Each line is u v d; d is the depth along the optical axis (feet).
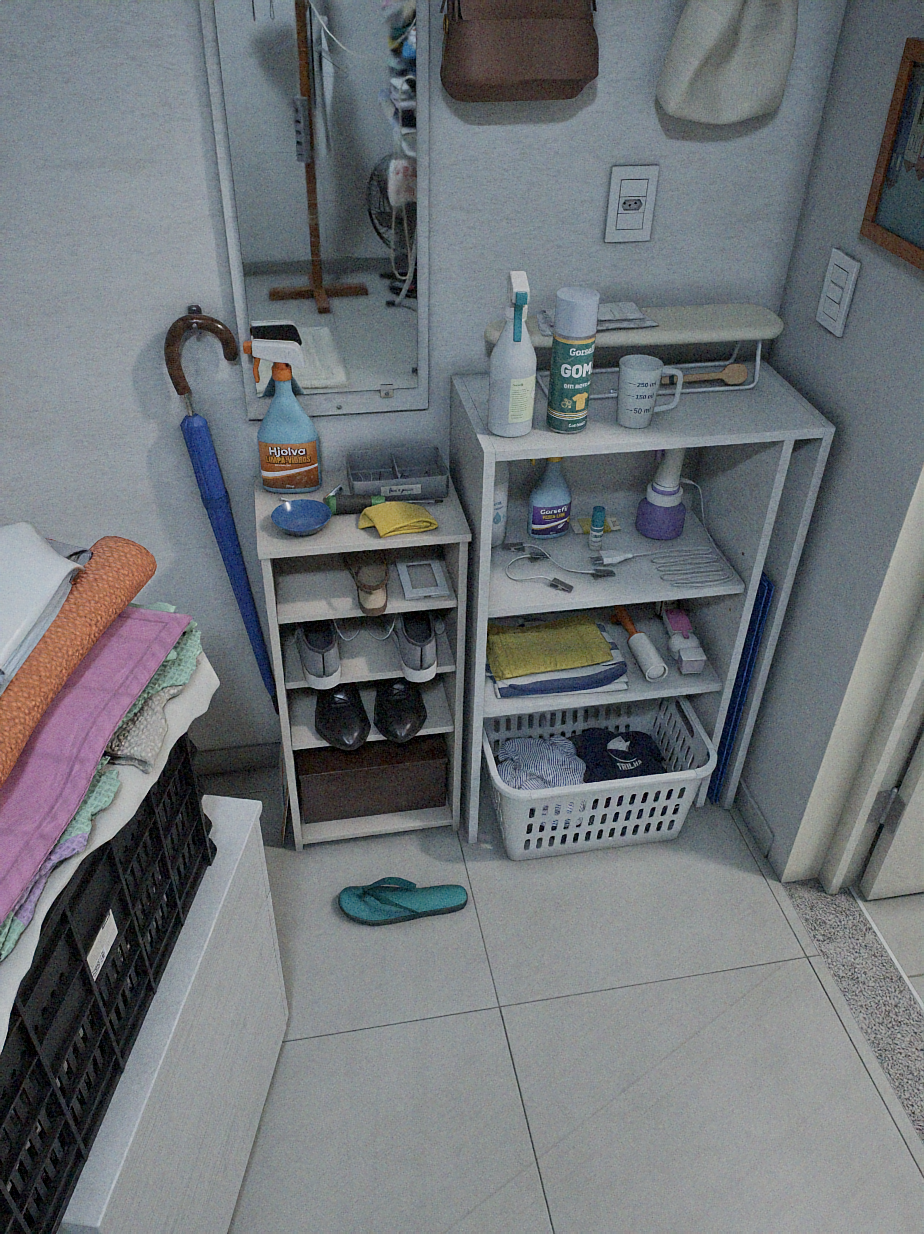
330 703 6.263
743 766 7.062
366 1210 4.993
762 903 6.525
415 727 6.241
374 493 5.652
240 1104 4.720
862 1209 5.044
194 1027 3.923
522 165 5.183
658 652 6.680
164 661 3.503
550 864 6.746
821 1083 5.563
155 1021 3.672
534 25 4.544
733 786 7.029
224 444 5.813
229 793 7.197
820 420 5.408
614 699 6.339
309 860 6.729
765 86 4.929
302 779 6.538
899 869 6.373
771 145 5.359
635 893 6.569
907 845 6.225
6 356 5.281
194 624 3.602
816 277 5.516
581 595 5.838
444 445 6.085
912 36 4.534
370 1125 5.329
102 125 4.720
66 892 2.905
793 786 6.354
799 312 5.728
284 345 5.277
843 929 6.375
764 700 6.639
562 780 6.837
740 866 6.763
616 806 6.523
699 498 6.515
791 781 6.375
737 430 5.291
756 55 4.870
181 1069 3.814
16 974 2.605
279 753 7.340
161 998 3.746
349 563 5.993
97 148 4.774
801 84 5.198
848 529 5.444
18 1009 2.717
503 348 4.917
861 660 5.493
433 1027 5.783
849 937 6.328
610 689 6.351
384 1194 5.055
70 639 3.098
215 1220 4.480
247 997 4.665
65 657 3.057
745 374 5.663
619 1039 5.748
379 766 6.604
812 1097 5.499
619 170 5.261
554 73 4.639
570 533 6.378
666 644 6.751
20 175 4.783
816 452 5.457
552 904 6.487
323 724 6.220
